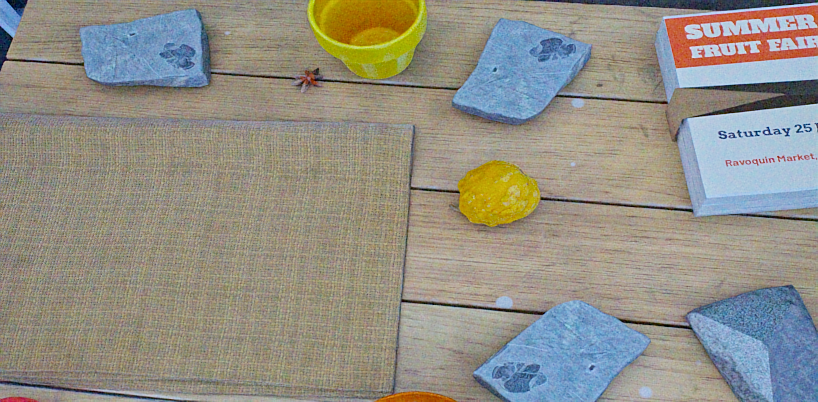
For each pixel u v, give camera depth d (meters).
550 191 0.881
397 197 0.886
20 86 0.976
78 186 0.916
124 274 0.874
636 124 0.902
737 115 0.839
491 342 0.827
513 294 0.843
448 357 0.824
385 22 0.949
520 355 0.791
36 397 0.839
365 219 0.878
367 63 0.876
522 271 0.851
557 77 0.898
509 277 0.850
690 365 0.805
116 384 0.834
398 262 0.860
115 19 1.001
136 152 0.918
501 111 0.887
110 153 0.921
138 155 0.918
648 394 0.798
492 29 0.958
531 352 0.791
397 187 0.889
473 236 0.868
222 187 0.903
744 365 0.773
